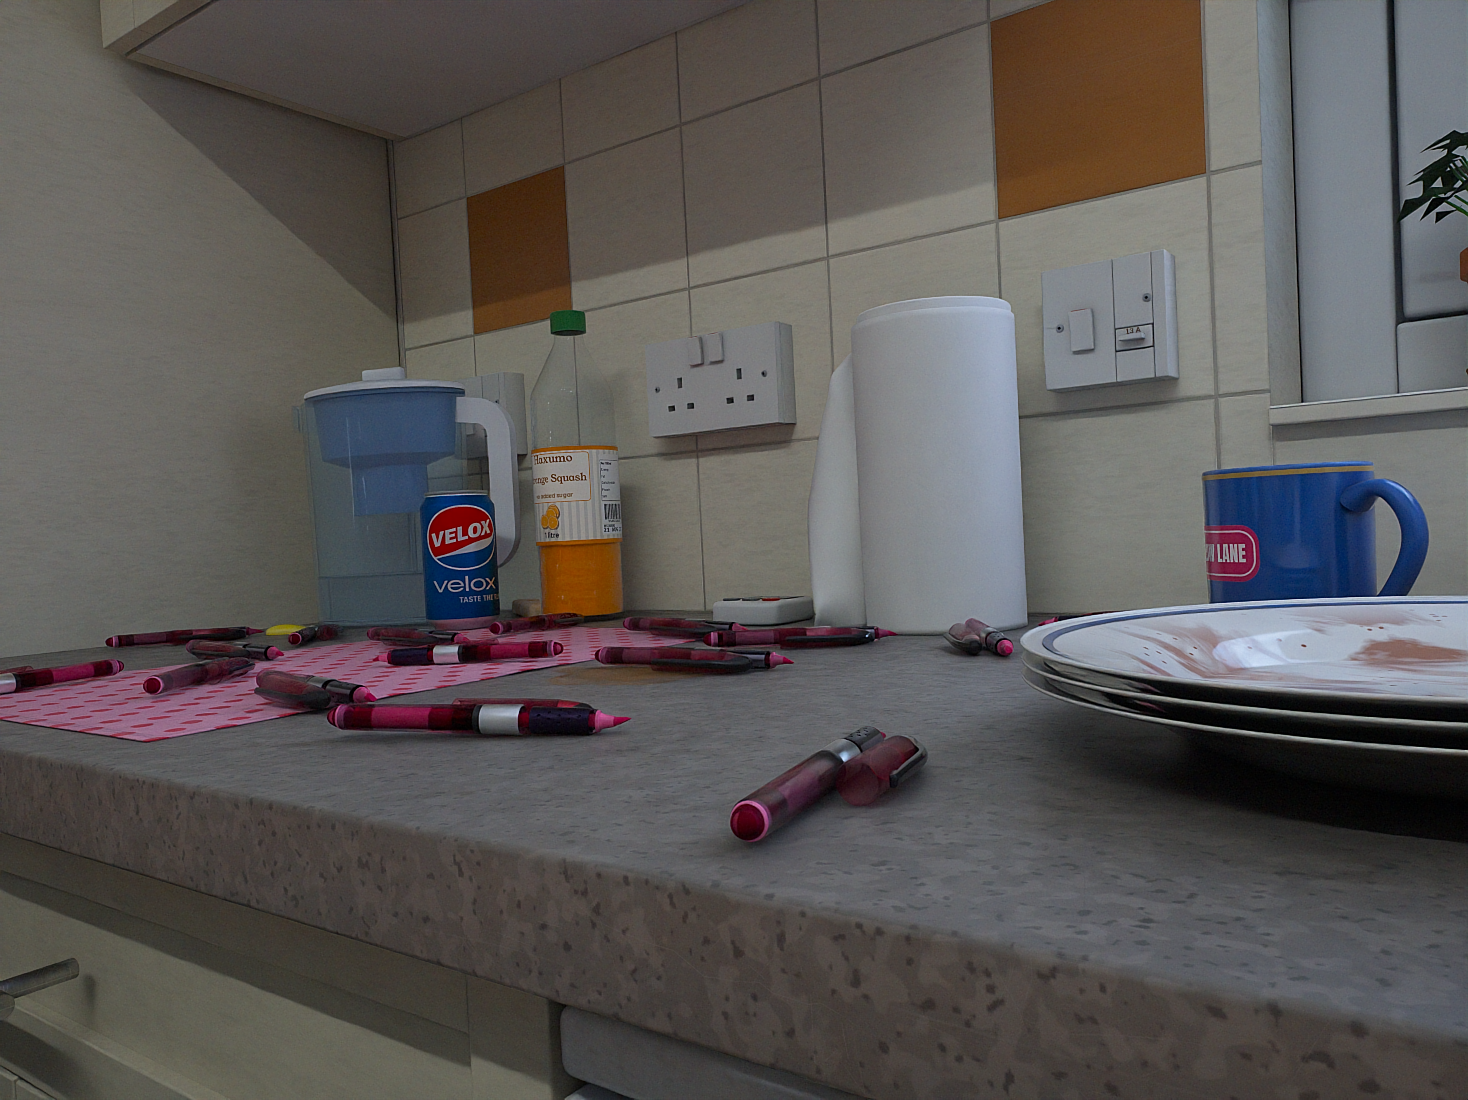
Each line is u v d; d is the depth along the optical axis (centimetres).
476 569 93.4
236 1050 44.6
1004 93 82.7
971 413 71.9
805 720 43.5
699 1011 24.3
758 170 96.2
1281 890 22.0
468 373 120.3
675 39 101.1
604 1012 26.1
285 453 115.0
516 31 99.1
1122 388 78.5
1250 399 73.5
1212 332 74.8
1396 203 81.4
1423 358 77.8
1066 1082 19.3
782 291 95.3
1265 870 23.3
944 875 23.9
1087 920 20.9
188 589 106.4
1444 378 77.1
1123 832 26.4
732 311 98.6
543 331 113.0
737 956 23.6
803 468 94.9
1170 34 75.5
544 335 113.0
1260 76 72.6
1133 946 19.6
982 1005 20.2
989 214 83.8
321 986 40.8
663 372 100.1
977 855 25.2
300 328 116.8
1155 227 76.6
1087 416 80.1
